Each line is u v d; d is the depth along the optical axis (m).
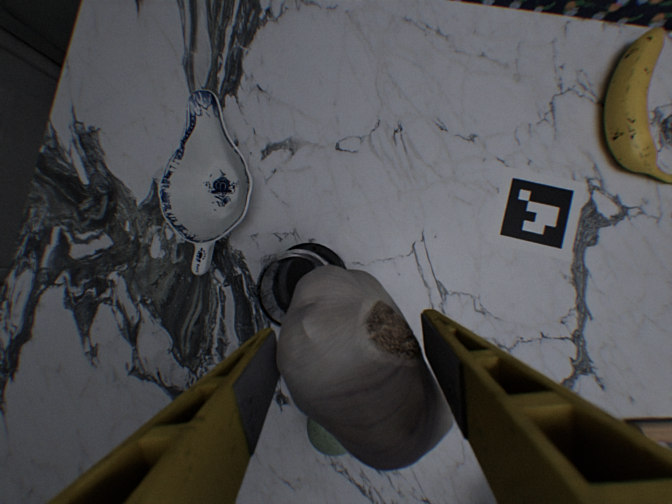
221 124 0.272
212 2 0.338
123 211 0.331
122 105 0.340
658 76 0.289
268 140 0.321
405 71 0.313
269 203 0.317
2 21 0.834
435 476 0.284
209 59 0.334
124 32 0.346
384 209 0.305
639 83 0.261
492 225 0.294
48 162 0.344
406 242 0.301
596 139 0.291
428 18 0.314
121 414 0.316
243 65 0.330
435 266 0.297
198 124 0.281
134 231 0.329
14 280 0.338
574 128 0.293
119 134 0.338
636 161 0.266
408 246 0.301
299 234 0.312
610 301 0.280
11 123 0.956
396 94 0.312
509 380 0.054
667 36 0.291
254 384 0.071
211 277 0.317
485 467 0.052
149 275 0.324
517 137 0.298
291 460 0.297
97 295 0.328
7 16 0.797
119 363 0.320
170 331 0.317
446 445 0.285
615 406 0.274
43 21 0.793
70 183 0.340
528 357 0.284
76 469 0.317
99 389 0.320
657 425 0.257
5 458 0.325
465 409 0.059
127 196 0.332
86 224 0.334
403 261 0.300
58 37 0.860
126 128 0.338
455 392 0.061
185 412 0.057
